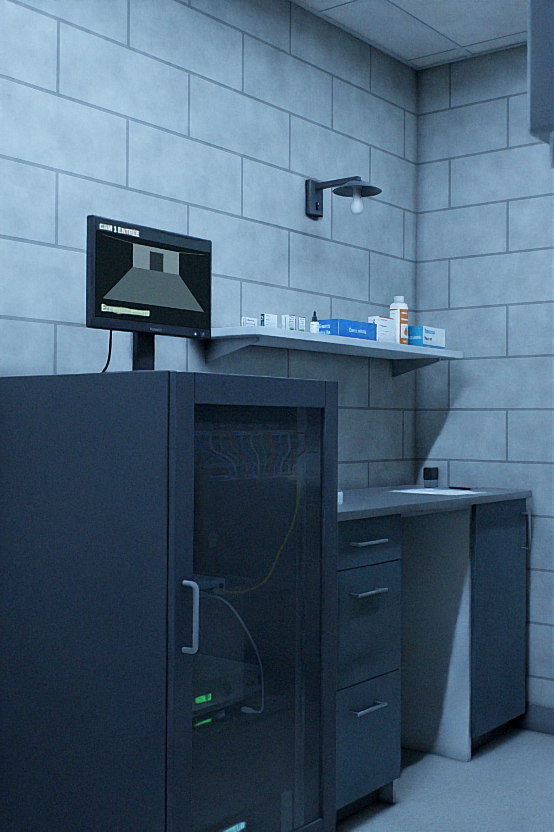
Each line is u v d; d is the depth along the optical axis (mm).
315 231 3558
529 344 3802
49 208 2631
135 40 2874
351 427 3734
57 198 2652
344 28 3684
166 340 2971
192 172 3060
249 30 3274
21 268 2560
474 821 2896
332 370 3638
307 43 3523
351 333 3359
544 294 3767
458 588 3439
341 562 2782
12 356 2538
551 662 3732
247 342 2999
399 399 4001
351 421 3734
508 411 3851
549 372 3751
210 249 2676
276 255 3383
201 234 3091
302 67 3500
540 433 3770
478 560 3425
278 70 3394
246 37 3262
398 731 3016
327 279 3615
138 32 2883
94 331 2752
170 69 2986
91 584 2265
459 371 3982
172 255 2562
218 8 3155
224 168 3176
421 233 4095
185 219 3035
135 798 2170
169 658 2116
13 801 2428
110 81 2799
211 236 3127
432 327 3785
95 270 2360
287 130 3432
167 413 2127
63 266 2667
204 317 2657
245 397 2292
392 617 2990
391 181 3957
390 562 2982
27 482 2409
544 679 3748
